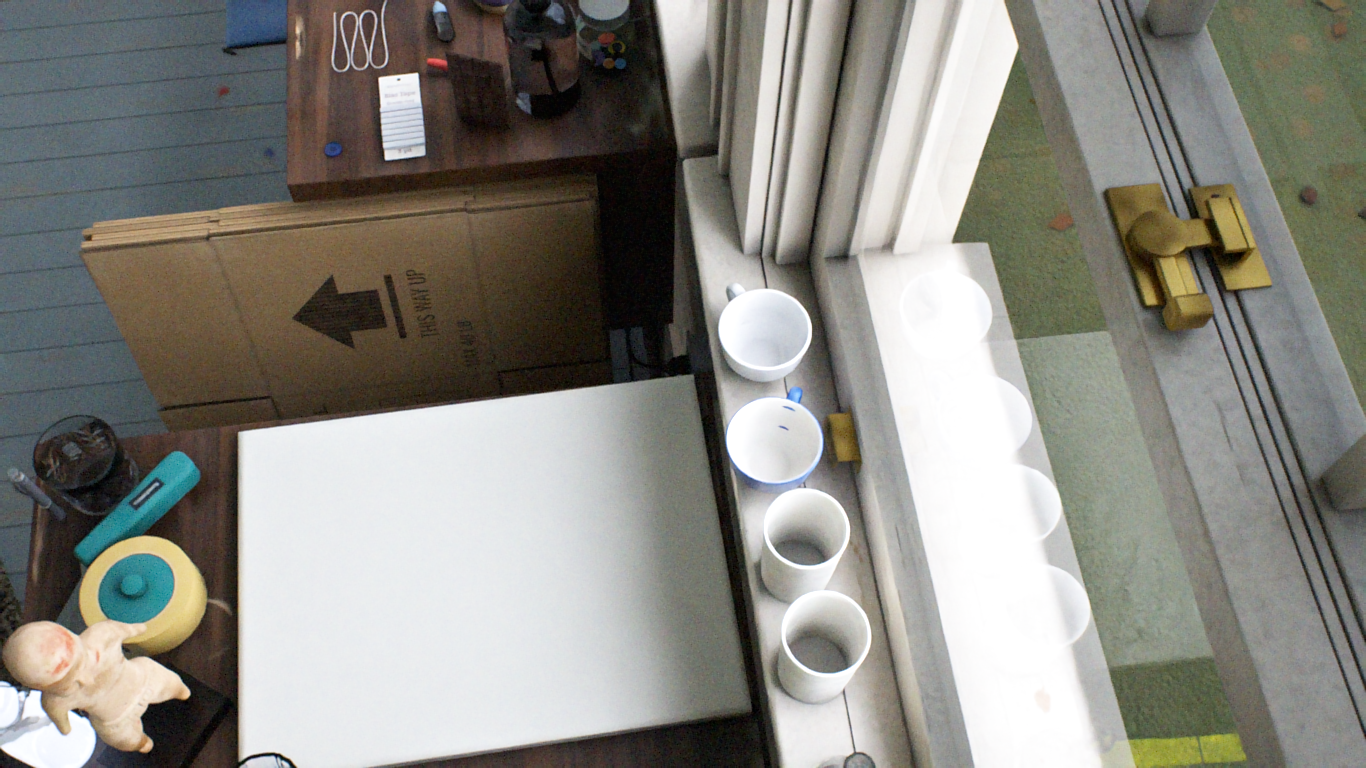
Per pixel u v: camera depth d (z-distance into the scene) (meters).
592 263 1.787
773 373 1.290
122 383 2.371
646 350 2.191
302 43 1.748
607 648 1.385
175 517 1.467
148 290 1.723
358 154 1.667
